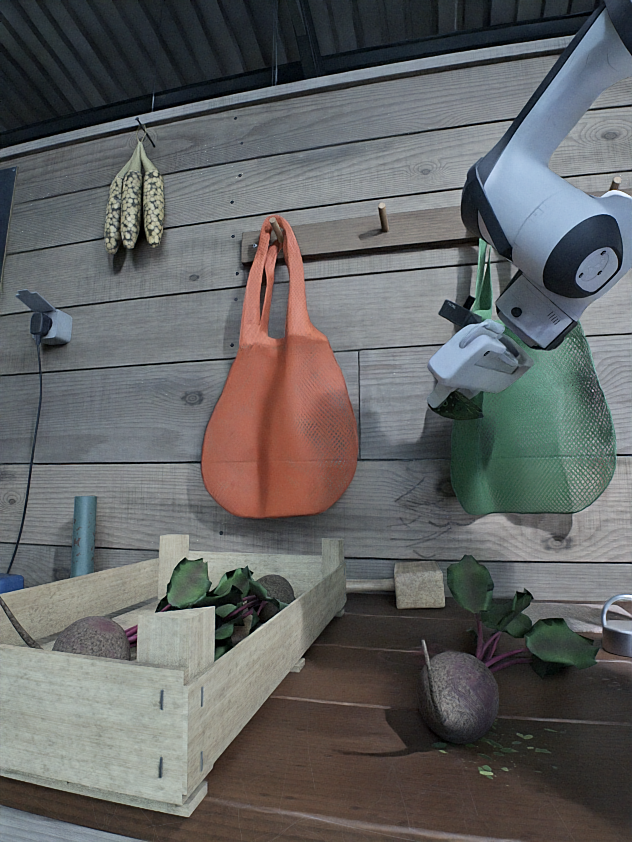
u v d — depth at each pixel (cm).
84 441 106.5
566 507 77.7
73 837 32.5
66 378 110.0
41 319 104.7
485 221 51.9
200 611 29.5
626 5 37.5
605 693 42.0
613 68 42.1
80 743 27.6
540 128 47.7
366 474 90.8
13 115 480.4
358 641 58.9
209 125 110.5
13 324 116.1
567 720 37.4
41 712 28.5
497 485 83.8
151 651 28.0
